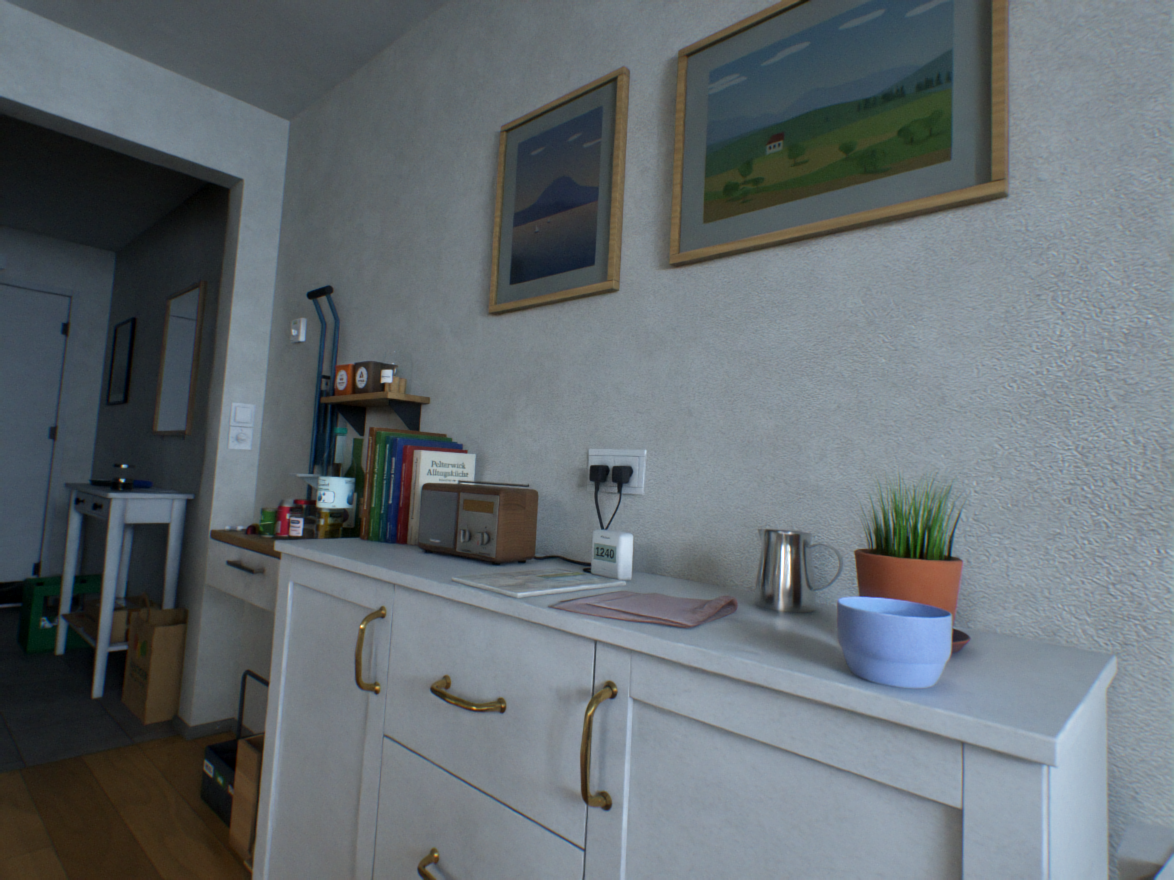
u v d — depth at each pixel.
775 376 1.137
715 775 0.705
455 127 1.884
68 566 3.353
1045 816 0.512
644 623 0.818
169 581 2.969
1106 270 0.841
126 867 1.653
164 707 2.581
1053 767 0.532
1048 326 0.877
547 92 1.623
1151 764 0.768
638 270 1.370
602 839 0.788
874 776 0.591
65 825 1.822
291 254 2.580
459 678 0.998
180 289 3.526
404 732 1.080
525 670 0.904
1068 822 0.579
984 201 0.942
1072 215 0.871
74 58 2.207
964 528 0.921
